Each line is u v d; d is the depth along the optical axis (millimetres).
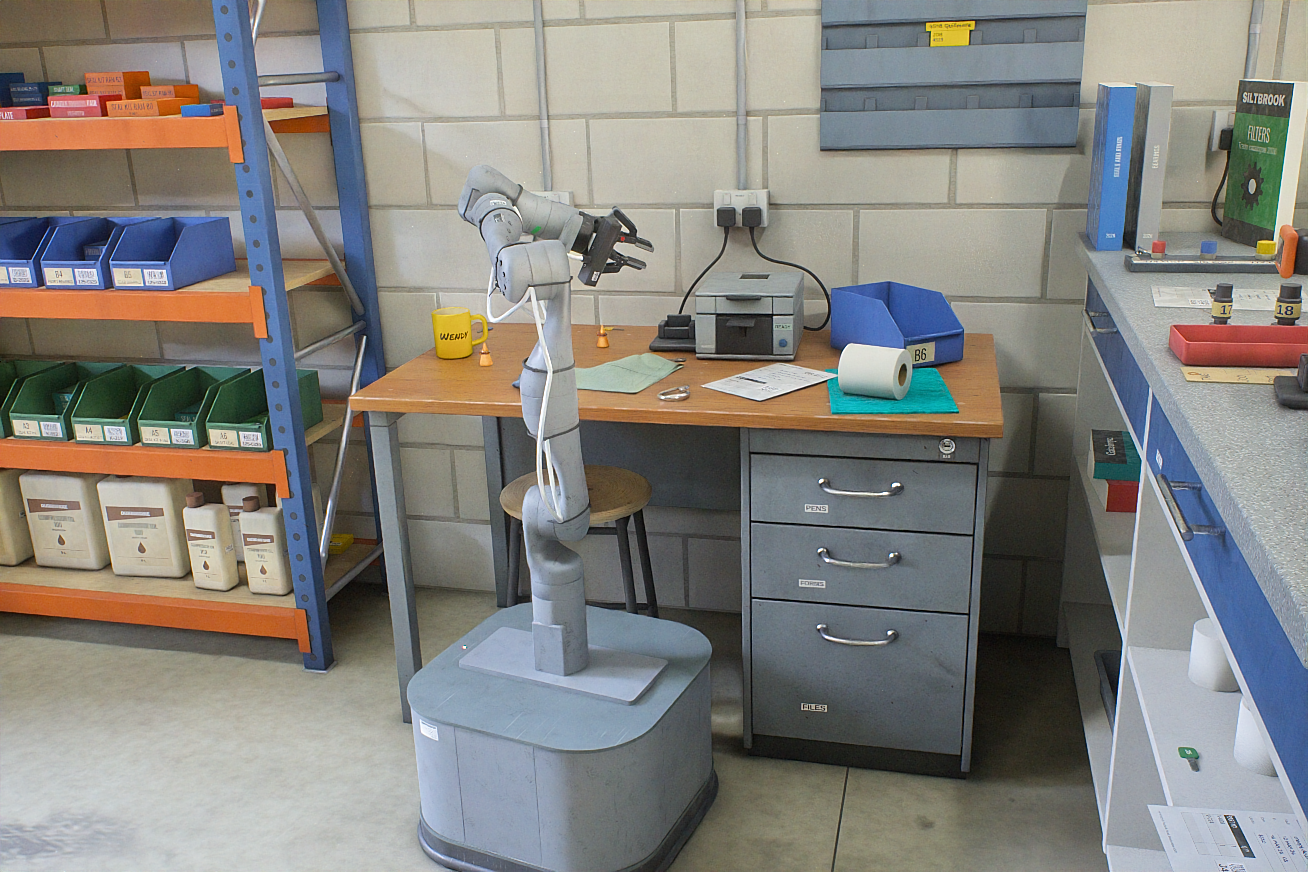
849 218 2573
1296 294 1521
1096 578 2649
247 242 2423
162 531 2865
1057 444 2615
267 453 2611
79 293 2561
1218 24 2289
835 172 2548
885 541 2115
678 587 2956
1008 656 2689
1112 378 2027
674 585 2957
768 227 2621
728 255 2662
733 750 2367
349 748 2420
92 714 2581
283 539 2761
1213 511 1242
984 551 2733
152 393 2713
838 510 2118
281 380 2506
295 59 2765
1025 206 2478
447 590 3120
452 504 3039
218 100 2649
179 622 2779
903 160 2507
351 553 3022
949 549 2091
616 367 2326
